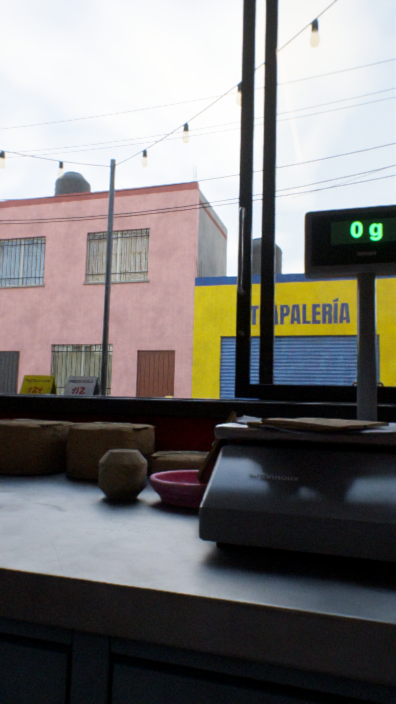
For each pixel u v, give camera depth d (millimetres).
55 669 388
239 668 349
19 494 665
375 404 710
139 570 383
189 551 434
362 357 717
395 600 338
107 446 785
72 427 818
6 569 380
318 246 745
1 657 402
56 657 389
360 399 715
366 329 718
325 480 439
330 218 744
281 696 340
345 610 320
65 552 423
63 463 867
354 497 416
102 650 379
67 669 387
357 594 347
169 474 689
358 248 728
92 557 411
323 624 312
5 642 403
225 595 337
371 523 389
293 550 404
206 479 614
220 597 334
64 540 458
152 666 372
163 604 342
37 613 368
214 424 922
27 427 824
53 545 442
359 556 390
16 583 375
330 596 342
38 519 533
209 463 579
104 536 474
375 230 723
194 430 931
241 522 418
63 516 549
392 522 386
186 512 584
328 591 351
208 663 355
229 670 351
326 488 430
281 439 499
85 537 469
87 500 637
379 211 725
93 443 787
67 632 388
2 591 378
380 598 341
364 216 730
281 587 356
